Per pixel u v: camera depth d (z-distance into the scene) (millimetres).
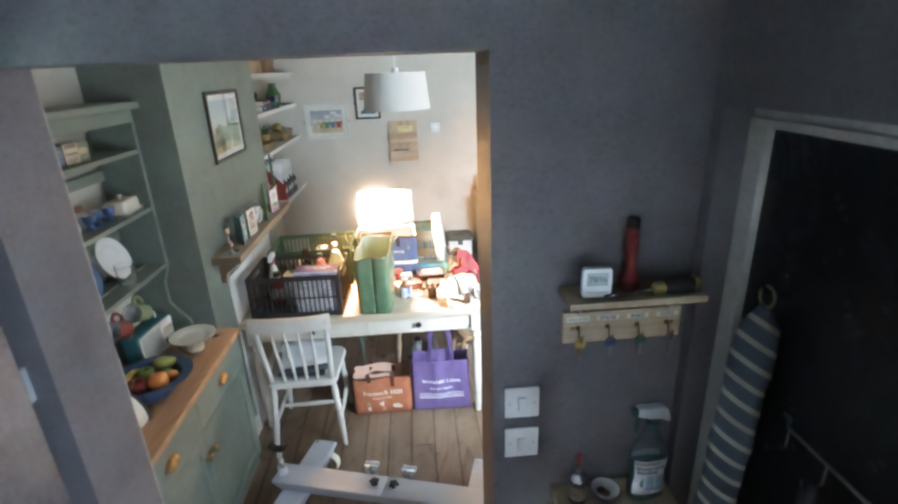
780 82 836
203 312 2557
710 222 1076
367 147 5086
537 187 1054
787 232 952
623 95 1004
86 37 888
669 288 1071
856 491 802
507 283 1123
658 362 1231
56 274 1141
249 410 2684
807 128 861
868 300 785
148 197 2284
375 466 2491
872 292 777
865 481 808
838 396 854
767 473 1049
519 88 982
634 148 1043
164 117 2226
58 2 866
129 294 2084
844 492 852
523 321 1160
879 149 750
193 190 2413
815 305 893
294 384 2804
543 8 936
